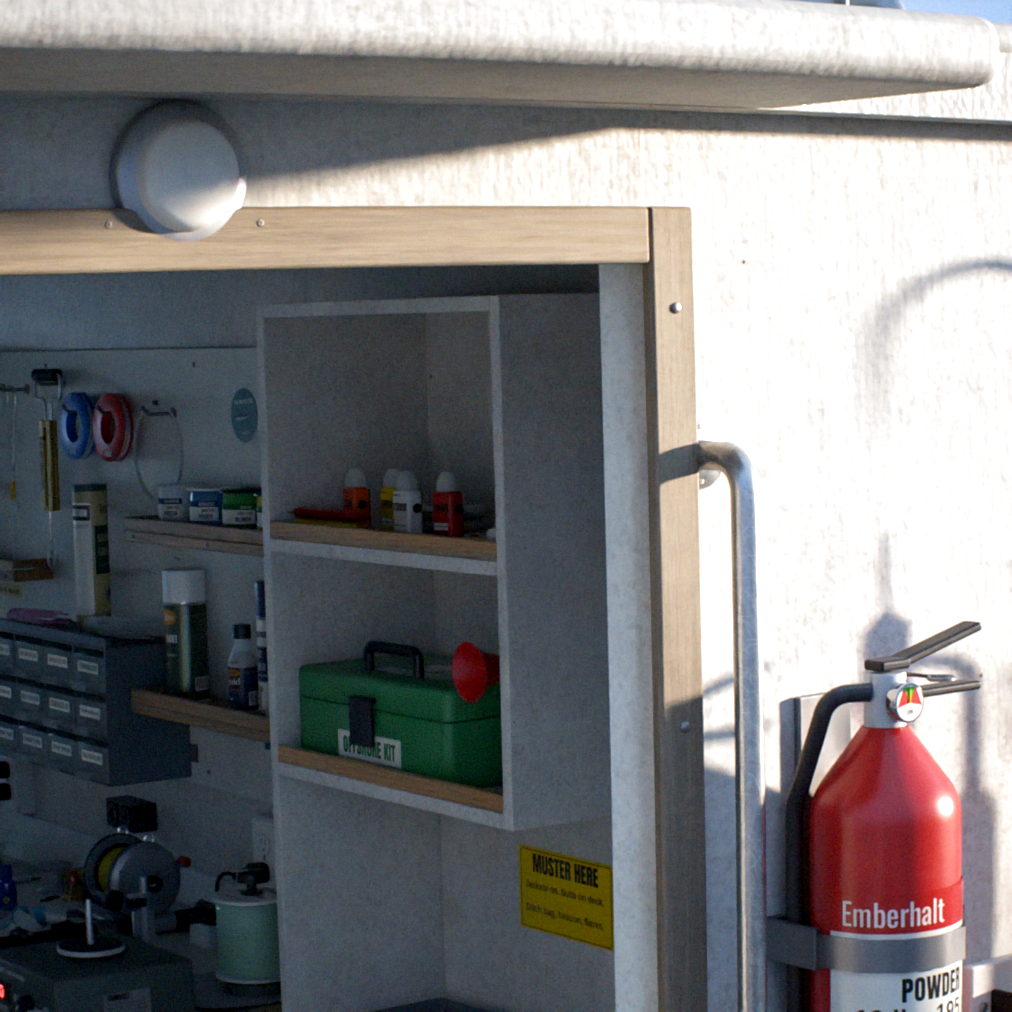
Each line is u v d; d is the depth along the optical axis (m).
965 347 2.400
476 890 3.605
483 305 3.069
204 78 1.769
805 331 2.288
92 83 1.770
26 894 4.464
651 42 1.789
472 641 3.574
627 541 2.227
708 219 2.222
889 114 2.267
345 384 3.548
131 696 4.098
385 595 3.598
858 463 2.330
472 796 3.151
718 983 2.266
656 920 2.227
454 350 3.565
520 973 3.534
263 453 3.491
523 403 3.071
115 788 4.457
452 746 3.243
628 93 2.001
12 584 4.704
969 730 2.424
